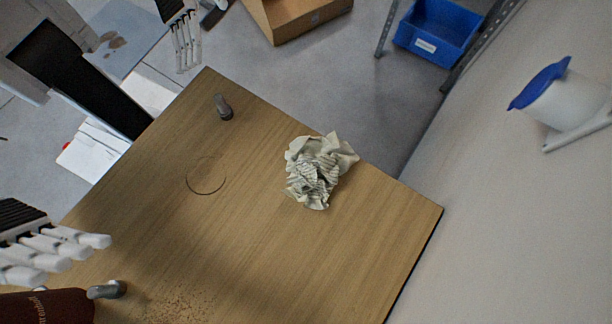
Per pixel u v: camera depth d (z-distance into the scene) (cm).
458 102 110.5
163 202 53.0
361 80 166.8
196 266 49.5
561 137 30.9
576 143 29.3
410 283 47.4
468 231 39.5
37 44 58.0
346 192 53.4
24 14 54.4
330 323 46.6
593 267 19.6
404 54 172.2
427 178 81.8
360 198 53.0
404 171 134.3
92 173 110.2
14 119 160.5
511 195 34.8
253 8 170.2
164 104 119.3
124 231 51.5
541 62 52.7
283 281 48.7
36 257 25.4
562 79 28.2
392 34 176.9
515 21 101.7
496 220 34.5
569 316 19.1
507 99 58.0
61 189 147.7
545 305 21.3
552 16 63.7
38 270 22.9
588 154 26.7
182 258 49.9
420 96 163.2
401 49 173.4
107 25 179.8
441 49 159.5
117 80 168.0
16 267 24.0
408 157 151.8
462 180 53.9
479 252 33.8
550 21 62.8
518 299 24.0
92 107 73.6
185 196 53.4
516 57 71.1
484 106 71.3
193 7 46.7
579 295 19.3
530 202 30.5
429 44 160.2
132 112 84.3
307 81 166.8
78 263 49.8
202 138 57.0
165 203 53.0
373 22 179.9
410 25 157.6
